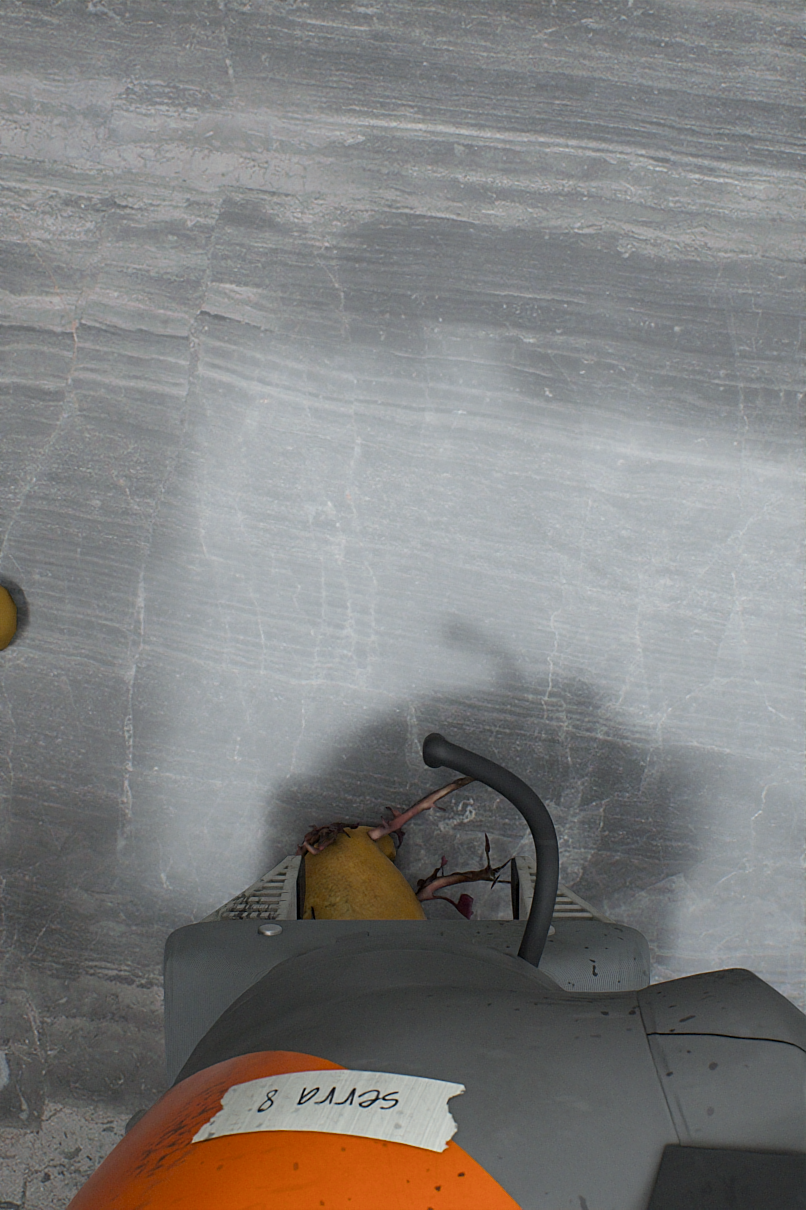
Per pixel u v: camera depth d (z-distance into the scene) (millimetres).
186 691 797
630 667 792
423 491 791
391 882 767
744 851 794
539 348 787
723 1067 425
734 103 781
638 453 788
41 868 802
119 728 798
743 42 780
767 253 784
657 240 784
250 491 793
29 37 787
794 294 784
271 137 786
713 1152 412
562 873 796
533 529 791
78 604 797
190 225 789
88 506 795
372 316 789
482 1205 403
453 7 782
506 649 793
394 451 791
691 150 783
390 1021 443
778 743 792
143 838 800
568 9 781
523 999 451
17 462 795
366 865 767
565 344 787
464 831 797
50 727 799
